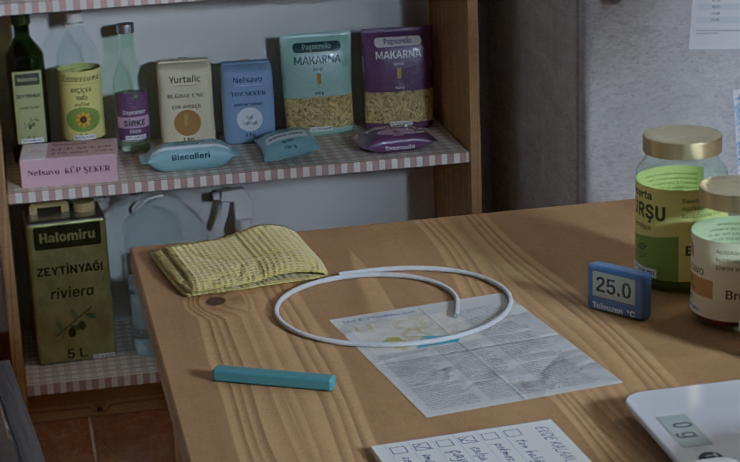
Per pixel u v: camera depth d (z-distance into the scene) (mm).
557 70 3230
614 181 3137
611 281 1717
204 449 1470
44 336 3521
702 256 1667
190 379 1612
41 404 3475
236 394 1576
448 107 3629
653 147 1751
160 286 1852
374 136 3498
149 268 1908
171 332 1726
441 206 3772
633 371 1593
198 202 3730
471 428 1490
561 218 2020
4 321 3741
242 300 1804
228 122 3588
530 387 1566
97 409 3501
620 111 3103
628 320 1712
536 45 3343
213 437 1492
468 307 1760
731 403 1473
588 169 3124
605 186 3136
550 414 1511
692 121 3135
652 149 1753
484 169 3859
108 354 3564
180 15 3615
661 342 1655
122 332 3699
